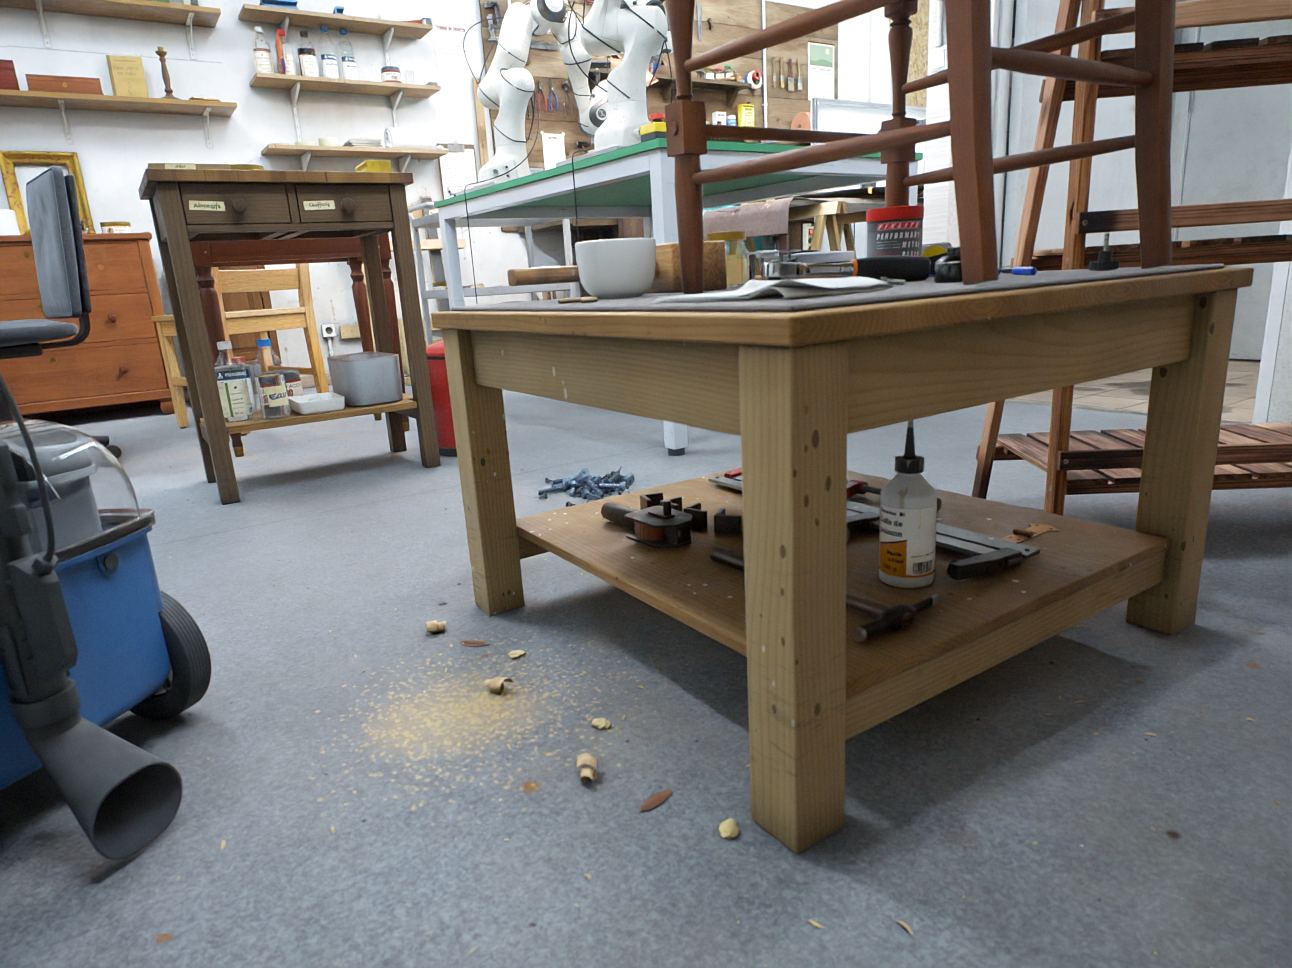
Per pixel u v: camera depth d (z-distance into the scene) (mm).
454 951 611
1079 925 599
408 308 2154
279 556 1572
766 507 632
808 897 642
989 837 696
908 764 803
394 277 4611
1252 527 1404
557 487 1913
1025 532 1041
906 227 1075
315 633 1202
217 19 3805
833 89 6111
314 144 4095
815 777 682
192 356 1899
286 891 683
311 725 945
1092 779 763
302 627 1227
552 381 940
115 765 727
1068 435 1232
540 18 2880
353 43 4271
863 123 5365
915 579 897
